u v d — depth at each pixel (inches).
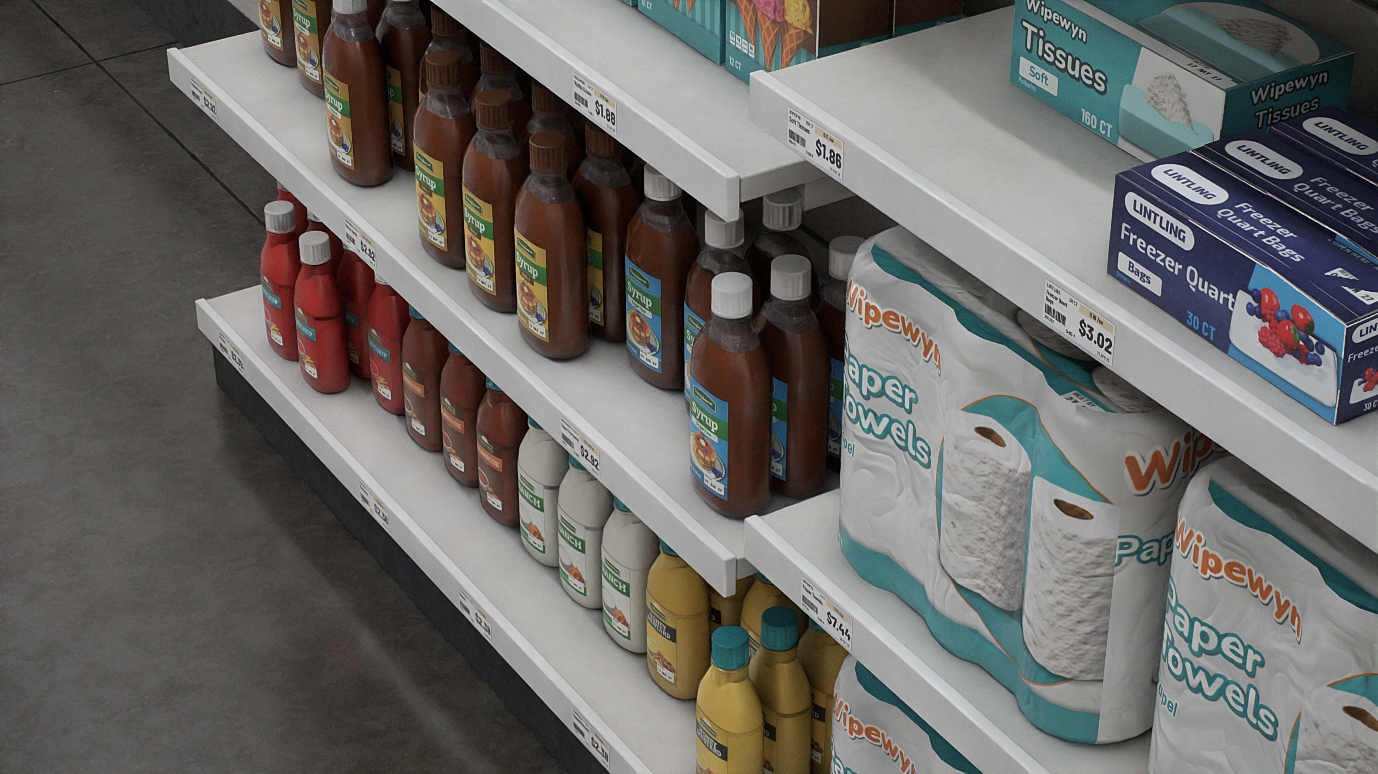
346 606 117.35
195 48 123.13
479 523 114.06
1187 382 64.89
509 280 101.84
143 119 157.61
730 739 95.88
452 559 111.86
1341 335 61.80
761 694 97.07
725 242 91.72
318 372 122.01
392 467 117.69
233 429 129.37
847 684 87.46
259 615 116.81
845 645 83.42
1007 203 71.98
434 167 103.60
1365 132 68.93
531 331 99.95
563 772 107.92
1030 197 72.27
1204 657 69.81
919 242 79.92
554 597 109.60
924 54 79.89
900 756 86.00
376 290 118.90
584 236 97.55
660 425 96.17
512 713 111.09
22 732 110.14
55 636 115.59
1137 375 66.54
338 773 107.91
